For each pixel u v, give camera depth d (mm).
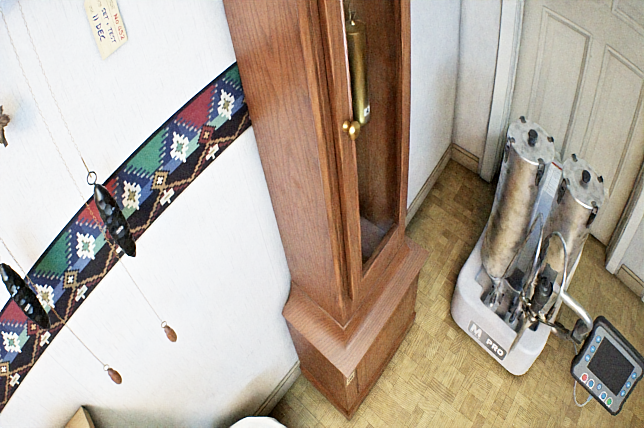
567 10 1032
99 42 437
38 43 361
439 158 1748
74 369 585
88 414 620
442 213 1687
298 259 936
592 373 799
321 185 657
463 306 1258
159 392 811
